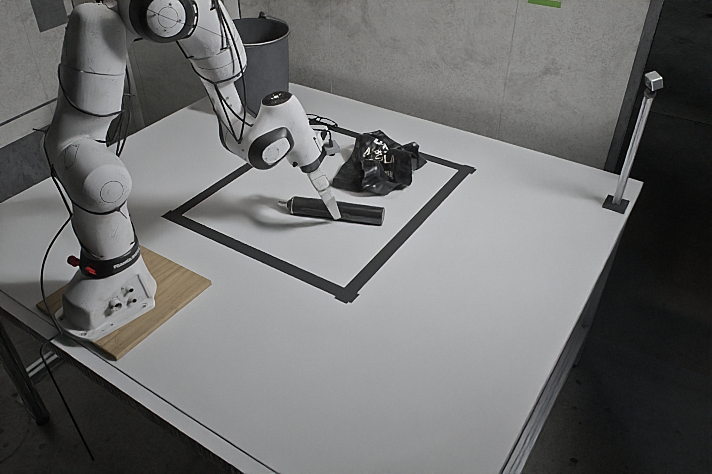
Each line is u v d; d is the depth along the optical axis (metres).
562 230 1.549
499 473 1.018
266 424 1.091
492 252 1.480
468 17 1.902
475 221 1.582
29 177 2.642
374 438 1.067
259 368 1.195
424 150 1.881
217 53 1.145
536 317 1.302
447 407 1.118
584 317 2.041
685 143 3.525
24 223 1.587
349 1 2.089
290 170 1.790
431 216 1.601
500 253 1.476
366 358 1.214
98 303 1.229
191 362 1.207
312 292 1.369
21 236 1.542
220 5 1.127
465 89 2.044
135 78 2.769
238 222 1.585
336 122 2.035
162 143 1.928
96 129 1.142
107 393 2.109
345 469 1.019
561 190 1.698
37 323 1.298
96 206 1.078
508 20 1.842
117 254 1.229
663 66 4.471
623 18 1.672
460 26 1.932
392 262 1.452
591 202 1.650
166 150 1.892
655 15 1.624
